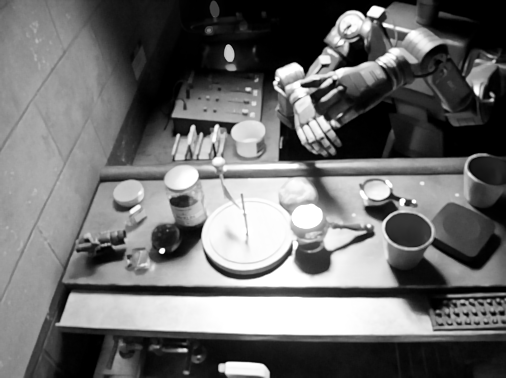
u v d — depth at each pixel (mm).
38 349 1037
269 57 2055
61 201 1165
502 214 1108
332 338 969
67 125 1200
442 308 978
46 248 1090
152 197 1282
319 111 779
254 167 1287
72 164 1225
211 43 2204
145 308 1068
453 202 1117
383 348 1190
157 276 1097
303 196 1159
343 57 1451
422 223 1017
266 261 1065
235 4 4241
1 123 924
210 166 1308
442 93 878
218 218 1171
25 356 985
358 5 3100
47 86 1101
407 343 1191
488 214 1113
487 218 1105
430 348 1174
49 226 1106
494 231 1077
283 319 1012
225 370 924
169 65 2104
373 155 2860
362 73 768
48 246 1099
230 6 3946
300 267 1071
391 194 1136
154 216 1232
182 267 1107
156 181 1325
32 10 1030
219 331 990
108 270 1124
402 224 1046
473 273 1006
